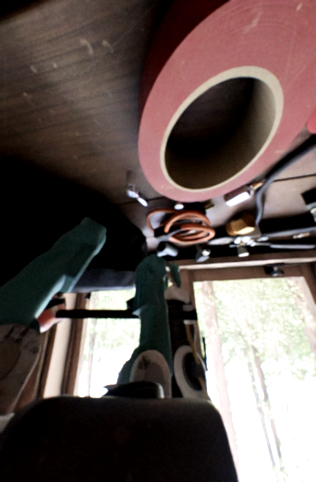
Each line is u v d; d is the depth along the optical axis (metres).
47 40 0.078
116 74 0.091
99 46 0.081
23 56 0.083
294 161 0.150
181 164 0.143
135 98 0.103
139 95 0.098
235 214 0.277
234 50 0.056
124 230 0.215
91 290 0.178
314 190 0.209
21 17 0.072
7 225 0.128
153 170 0.111
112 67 0.088
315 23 0.052
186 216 0.227
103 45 0.080
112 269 0.175
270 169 0.171
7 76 0.091
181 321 0.216
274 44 0.056
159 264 0.092
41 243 0.133
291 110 0.077
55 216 0.149
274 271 0.493
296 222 0.295
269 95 0.079
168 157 0.129
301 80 0.066
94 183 0.182
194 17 0.054
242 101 0.107
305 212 0.283
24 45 0.080
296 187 0.206
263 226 0.314
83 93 0.099
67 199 0.159
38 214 0.139
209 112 0.113
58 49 0.081
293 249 0.454
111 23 0.074
